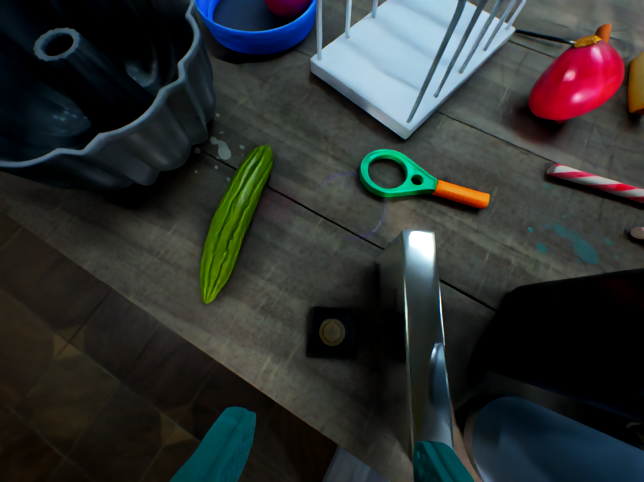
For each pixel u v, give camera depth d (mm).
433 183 269
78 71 217
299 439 854
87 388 900
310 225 269
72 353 934
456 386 223
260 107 315
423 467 75
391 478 204
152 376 911
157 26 291
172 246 262
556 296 185
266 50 333
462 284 250
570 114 271
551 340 165
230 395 893
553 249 260
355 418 216
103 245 263
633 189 264
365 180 270
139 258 259
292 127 306
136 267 256
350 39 322
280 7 327
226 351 232
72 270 1027
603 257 258
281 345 234
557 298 183
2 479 823
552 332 168
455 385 223
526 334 187
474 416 201
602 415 217
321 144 299
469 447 196
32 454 843
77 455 842
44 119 288
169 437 858
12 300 992
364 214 272
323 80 322
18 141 260
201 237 265
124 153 211
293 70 333
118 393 896
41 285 1009
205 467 57
